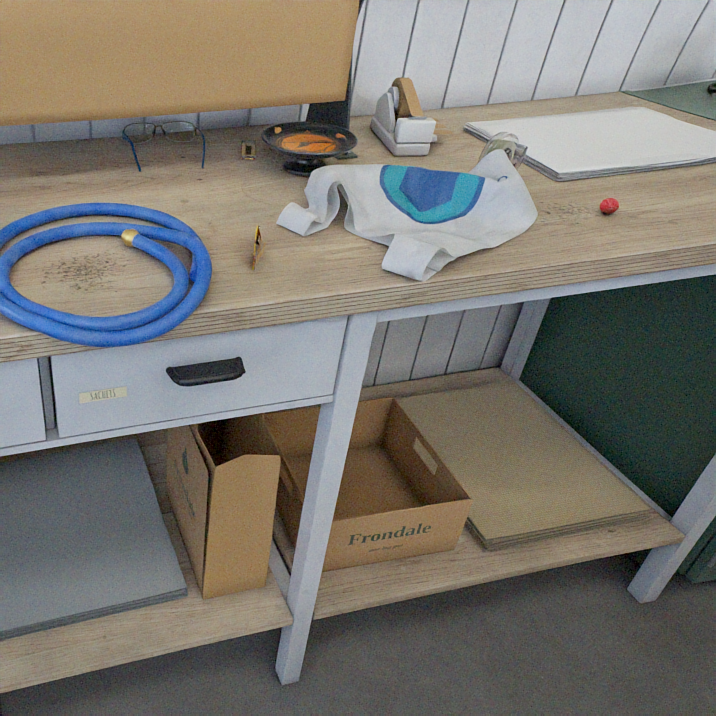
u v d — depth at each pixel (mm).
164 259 870
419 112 1163
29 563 1302
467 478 1487
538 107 1400
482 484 1474
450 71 1367
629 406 1558
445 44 1328
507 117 1352
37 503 1419
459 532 1340
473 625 1487
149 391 879
